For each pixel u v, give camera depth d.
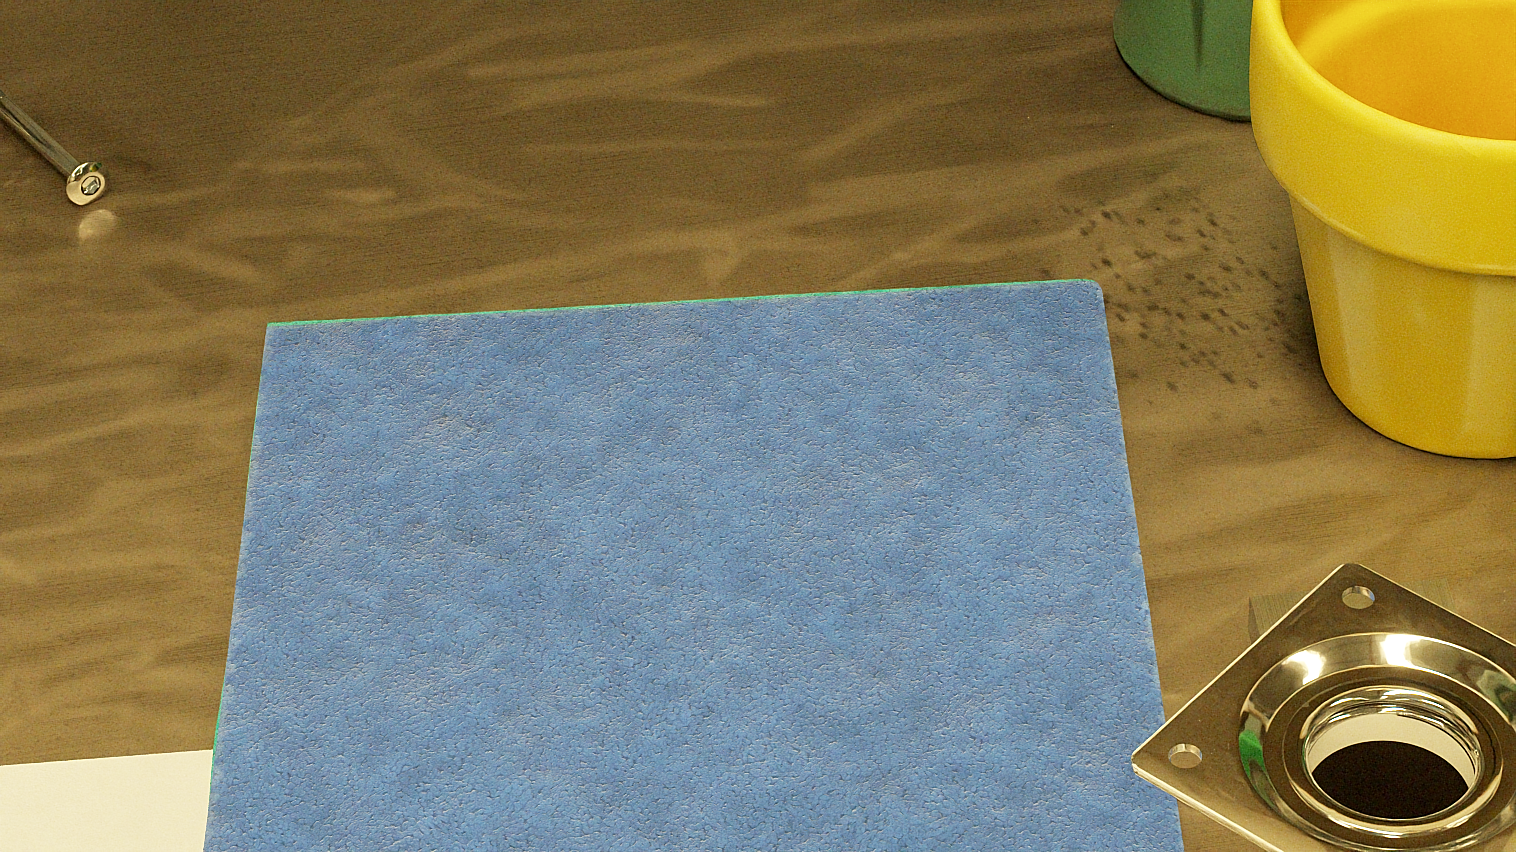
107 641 0.777
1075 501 0.788
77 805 0.741
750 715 0.746
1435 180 0.729
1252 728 0.605
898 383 0.820
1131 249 0.857
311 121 0.912
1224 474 0.798
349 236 0.877
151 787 0.744
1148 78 0.901
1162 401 0.817
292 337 0.843
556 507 0.795
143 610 0.784
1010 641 0.758
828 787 0.730
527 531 0.790
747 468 0.802
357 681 0.759
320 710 0.752
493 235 0.874
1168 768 0.597
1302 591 0.756
